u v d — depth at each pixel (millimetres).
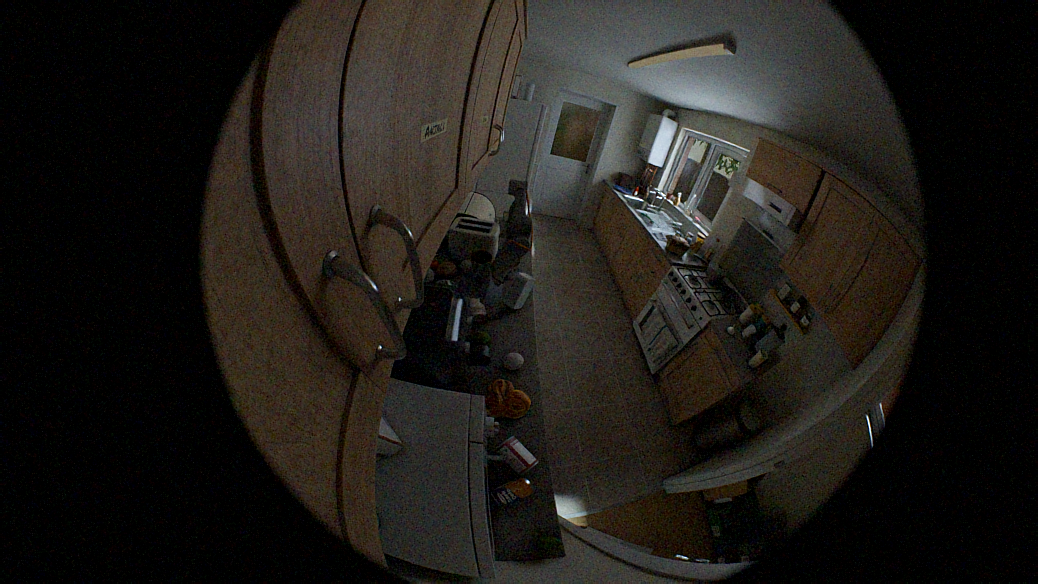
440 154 335
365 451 92
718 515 494
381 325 185
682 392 1352
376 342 170
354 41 52
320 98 53
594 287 2640
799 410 615
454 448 289
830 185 601
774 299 1193
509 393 617
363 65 76
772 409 895
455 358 456
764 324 1122
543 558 178
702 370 1241
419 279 210
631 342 2079
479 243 1046
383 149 151
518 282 910
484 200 1411
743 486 541
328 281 100
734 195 1696
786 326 1025
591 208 3635
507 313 937
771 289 1174
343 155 98
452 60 238
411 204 261
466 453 290
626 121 2837
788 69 372
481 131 643
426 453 257
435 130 280
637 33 843
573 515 713
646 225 2217
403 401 325
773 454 390
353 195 123
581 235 3594
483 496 223
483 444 351
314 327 84
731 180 1298
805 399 653
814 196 761
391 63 106
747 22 295
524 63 2199
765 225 1350
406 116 183
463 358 504
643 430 1327
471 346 621
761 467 398
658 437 1277
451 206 458
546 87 2443
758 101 892
